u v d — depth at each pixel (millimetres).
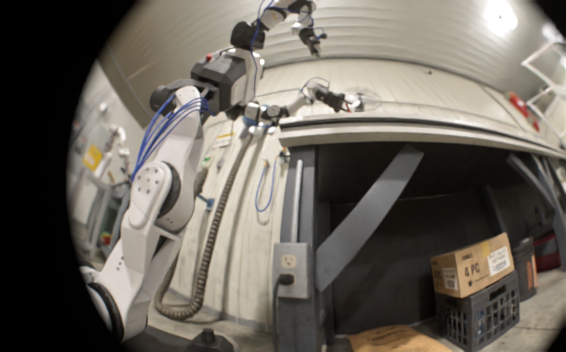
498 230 838
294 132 491
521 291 298
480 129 504
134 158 1615
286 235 364
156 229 161
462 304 364
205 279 624
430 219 1027
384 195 440
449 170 806
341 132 479
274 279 268
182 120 273
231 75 425
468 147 619
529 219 852
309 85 741
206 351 155
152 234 147
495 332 213
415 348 312
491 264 387
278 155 1375
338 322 703
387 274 854
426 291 757
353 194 1011
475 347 201
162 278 168
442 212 1047
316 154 537
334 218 1079
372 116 508
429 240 945
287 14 374
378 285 820
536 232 595
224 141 1653
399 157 514
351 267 895
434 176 861
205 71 363
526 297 252
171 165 223
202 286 583
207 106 368
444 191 1072
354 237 381
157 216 171
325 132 482
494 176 906
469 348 214
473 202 1063
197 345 151
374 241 978
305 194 424
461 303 372
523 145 470
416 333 425
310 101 822
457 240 913
